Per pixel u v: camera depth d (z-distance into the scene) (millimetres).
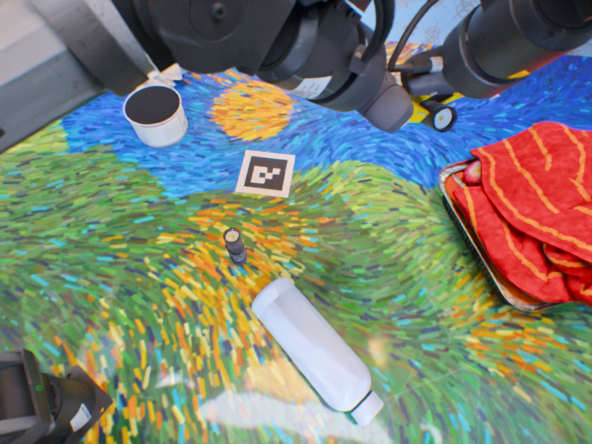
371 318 556
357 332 546
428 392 506
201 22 152
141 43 163
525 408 496
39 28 138
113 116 768
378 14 179
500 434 482
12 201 666
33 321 560
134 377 519
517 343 537
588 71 818
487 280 578
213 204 659
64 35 138
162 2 138
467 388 508
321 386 462
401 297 572
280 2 165
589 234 456
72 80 152
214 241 623
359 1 198
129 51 152
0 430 333
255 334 546
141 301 573
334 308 564
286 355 531
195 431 486
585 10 183
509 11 212
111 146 728
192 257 609
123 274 595
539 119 751
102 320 559
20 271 600
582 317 555
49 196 671
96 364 528
